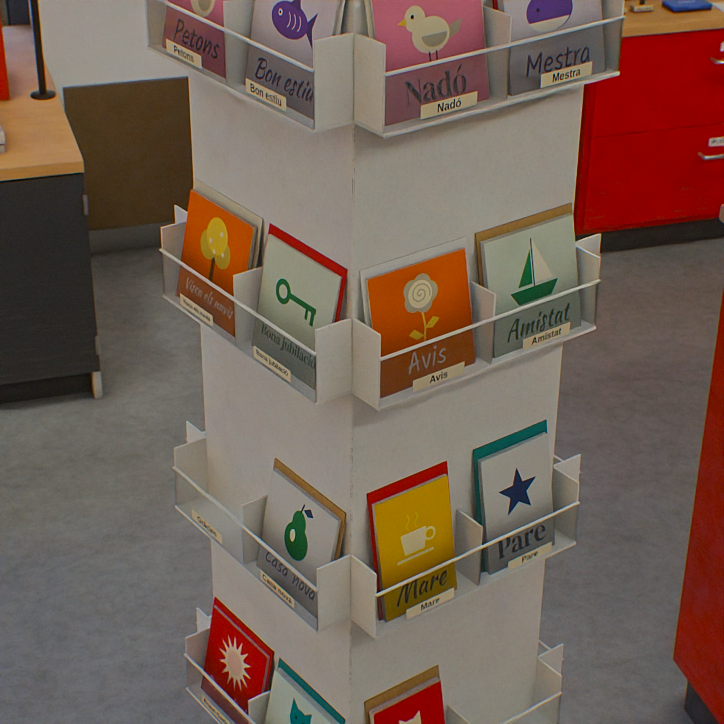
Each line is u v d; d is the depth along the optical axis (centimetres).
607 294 410.1
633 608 295.1
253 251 169.9
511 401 180.6
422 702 191.1
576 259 174.1
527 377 180.6
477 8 151.0
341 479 171.1
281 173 162.6
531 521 187.4
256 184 167.4
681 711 270.4
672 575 304.2
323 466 173.5
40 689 273.9
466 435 178.1
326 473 173.4
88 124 411.1
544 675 205.0
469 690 198.8
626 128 409.8
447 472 178.1
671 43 401.6
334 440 169.8
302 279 163.1
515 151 164.3
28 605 294.4
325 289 160.2
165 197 427.4
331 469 172.2
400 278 160.3
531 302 171.4
